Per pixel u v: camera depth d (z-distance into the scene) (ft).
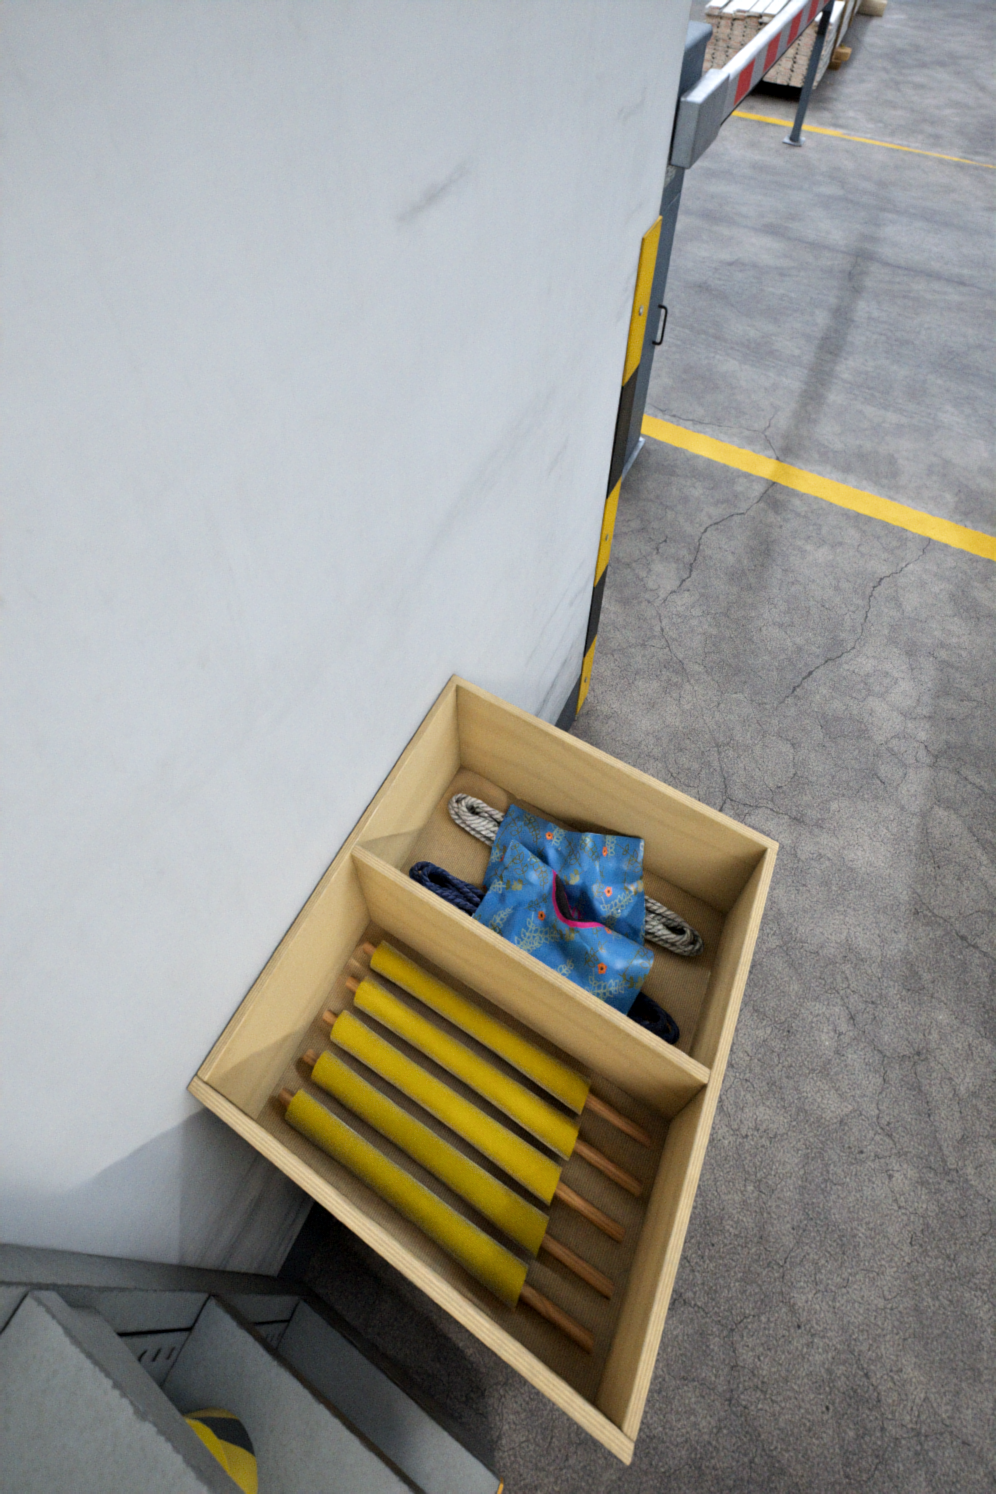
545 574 3.598
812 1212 3.929
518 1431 3.391
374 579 1.974
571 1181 2.274
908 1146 4.126
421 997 2.525
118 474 1.107
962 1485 3.320
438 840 2.968
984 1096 4.290
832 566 7.066
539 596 3.630
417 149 1.527
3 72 0.799
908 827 5.359
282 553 1.554
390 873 2.299
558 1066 2.379
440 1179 2.215
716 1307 3.679
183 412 1.183
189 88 1.008
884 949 4.806
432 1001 2.508
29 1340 1.310
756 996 4.604
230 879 1.794
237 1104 2.176
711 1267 3.776
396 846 2.745
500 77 1.732
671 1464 3.338
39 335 0.929
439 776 2.952
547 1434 3.388
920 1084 4.321
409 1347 3.559
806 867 5.147
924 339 9.880
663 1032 2.499
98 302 0.987
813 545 7.247
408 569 2.148
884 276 11.052
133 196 0.984
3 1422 1.246
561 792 2.874
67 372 0.979
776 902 4.984
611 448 4.013
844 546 7.249
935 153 14.570
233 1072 2.078
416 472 1.995
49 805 1.194
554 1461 3.335
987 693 6.149
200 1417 1.907
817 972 4.704
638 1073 2.218
